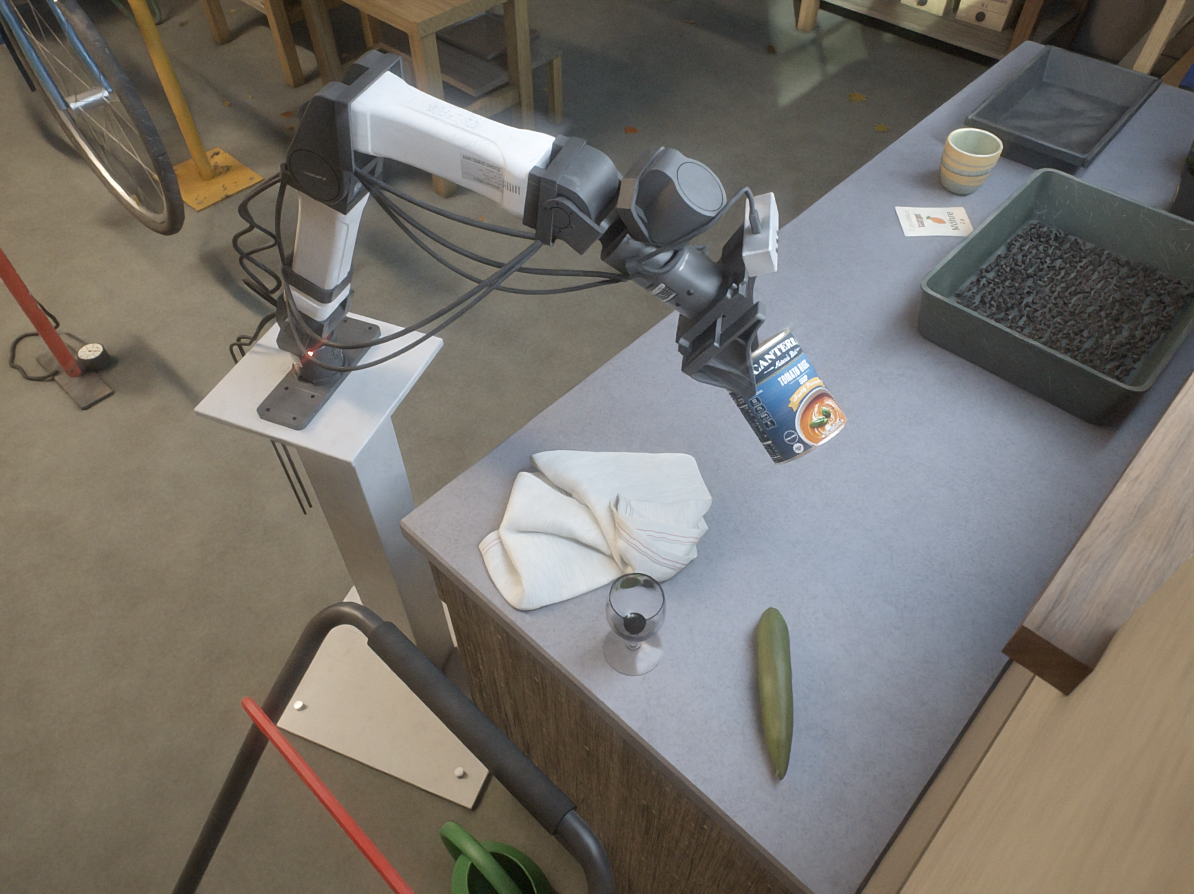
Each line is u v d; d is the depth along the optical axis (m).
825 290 1.300
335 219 0.865
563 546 0.984
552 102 3.153
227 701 1.748
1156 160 1.528
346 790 1.632
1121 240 1.329
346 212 0.844
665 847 1.052
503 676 1.136
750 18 3.800
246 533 2.016
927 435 1.110
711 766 0.834
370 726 1.700
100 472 2.137
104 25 3.758
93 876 1.539
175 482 2.116
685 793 0.845
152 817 1.603
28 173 3.006
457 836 1.315
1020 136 1.475
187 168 3.013
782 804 0.811
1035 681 0.601
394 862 1.550
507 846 1.420
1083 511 1.031
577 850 0.660
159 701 1.749
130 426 2.237
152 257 2.699
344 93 0.737
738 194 0.701
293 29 3.738
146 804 1.618
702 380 0.811
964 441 1.103
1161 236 1.289
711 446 1.099
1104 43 3.517
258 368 1.141
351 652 1.804
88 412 2.269
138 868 1.546
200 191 2.922
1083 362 1.180
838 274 1.325
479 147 0.739
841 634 0.926
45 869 1.547
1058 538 1.006
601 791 1.118
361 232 2.783
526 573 0.943
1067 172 1.475
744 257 0.716
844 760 0.838
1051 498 1.044
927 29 3.361
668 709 0.871
